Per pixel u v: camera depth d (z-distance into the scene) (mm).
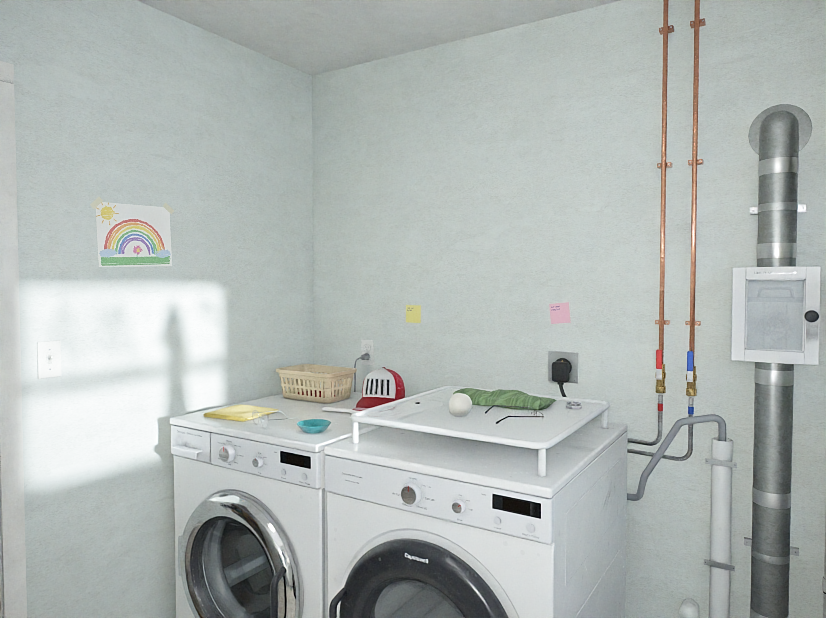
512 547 1453
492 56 2368
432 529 1572
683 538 2050
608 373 2167
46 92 1853
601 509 1749
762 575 1827
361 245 2738
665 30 1990
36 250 1836
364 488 1672
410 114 2577
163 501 2225
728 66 1935
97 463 2010
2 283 1748
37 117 1832
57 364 1889
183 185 2273
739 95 1921
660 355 1999
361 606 1648
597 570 1729
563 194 2234
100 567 2026
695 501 2026
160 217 2192
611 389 2163
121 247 2067
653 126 2060
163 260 2206
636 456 2124
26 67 1803
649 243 2079
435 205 2526
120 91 2055
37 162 1834
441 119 2498
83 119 1950
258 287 2601
